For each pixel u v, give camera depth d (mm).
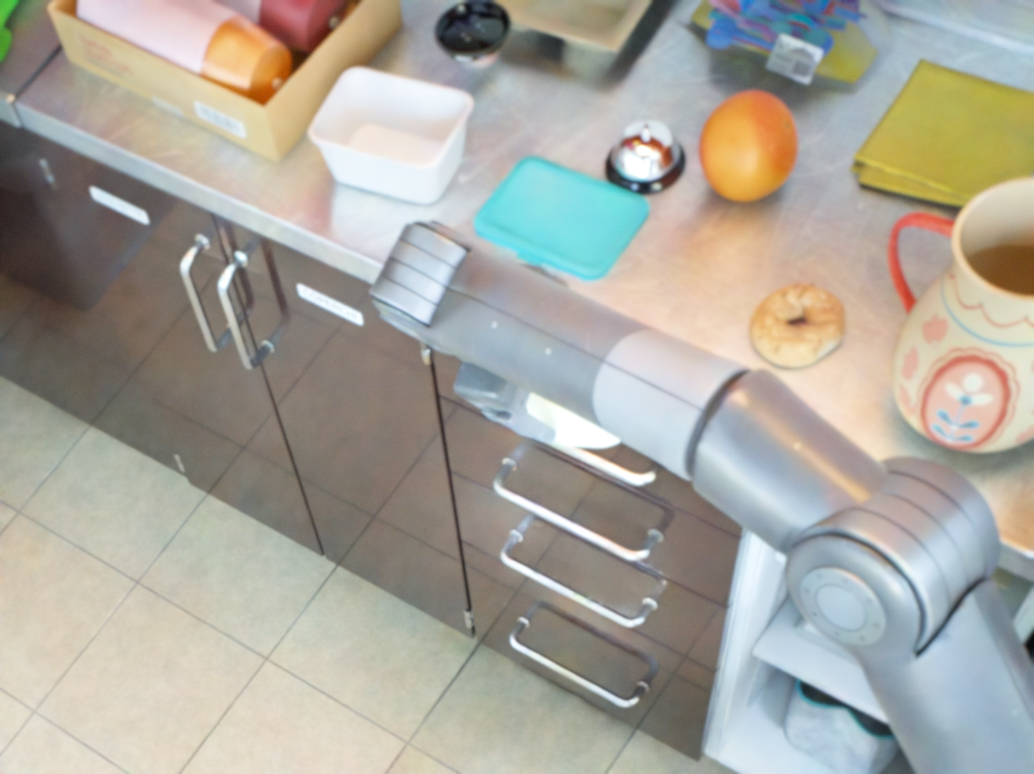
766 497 886
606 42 1520
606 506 1635
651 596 1750
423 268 1031
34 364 2490
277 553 2517
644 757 2242
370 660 2401
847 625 884
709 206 1452
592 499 1642
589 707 2292
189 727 2420
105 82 1691
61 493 2660
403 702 2360
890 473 871
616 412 941
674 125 1500
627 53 1550
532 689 2323
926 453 1301
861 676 1764
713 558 1584
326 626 2443
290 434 2018
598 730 2274
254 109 1532
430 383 1652
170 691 2454
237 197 1582
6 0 1752
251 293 1740
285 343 1795
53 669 2517
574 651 2032
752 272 1412
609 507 1633
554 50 1573
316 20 1574
